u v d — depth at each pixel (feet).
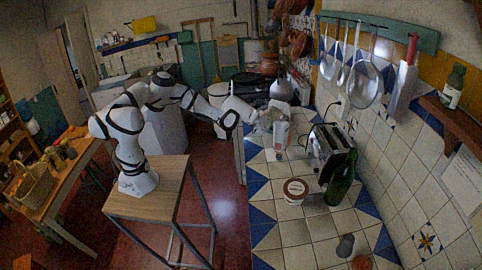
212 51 9.295
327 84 3.374
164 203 2.245
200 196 3.615
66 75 8.871
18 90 5.303
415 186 1.286
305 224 1.970
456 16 0.588
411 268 1.048
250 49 8.117
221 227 4.860
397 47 1.414
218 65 9.756
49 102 7.993
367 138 2.220
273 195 2.390
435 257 0.790
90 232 4.330
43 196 2.522
